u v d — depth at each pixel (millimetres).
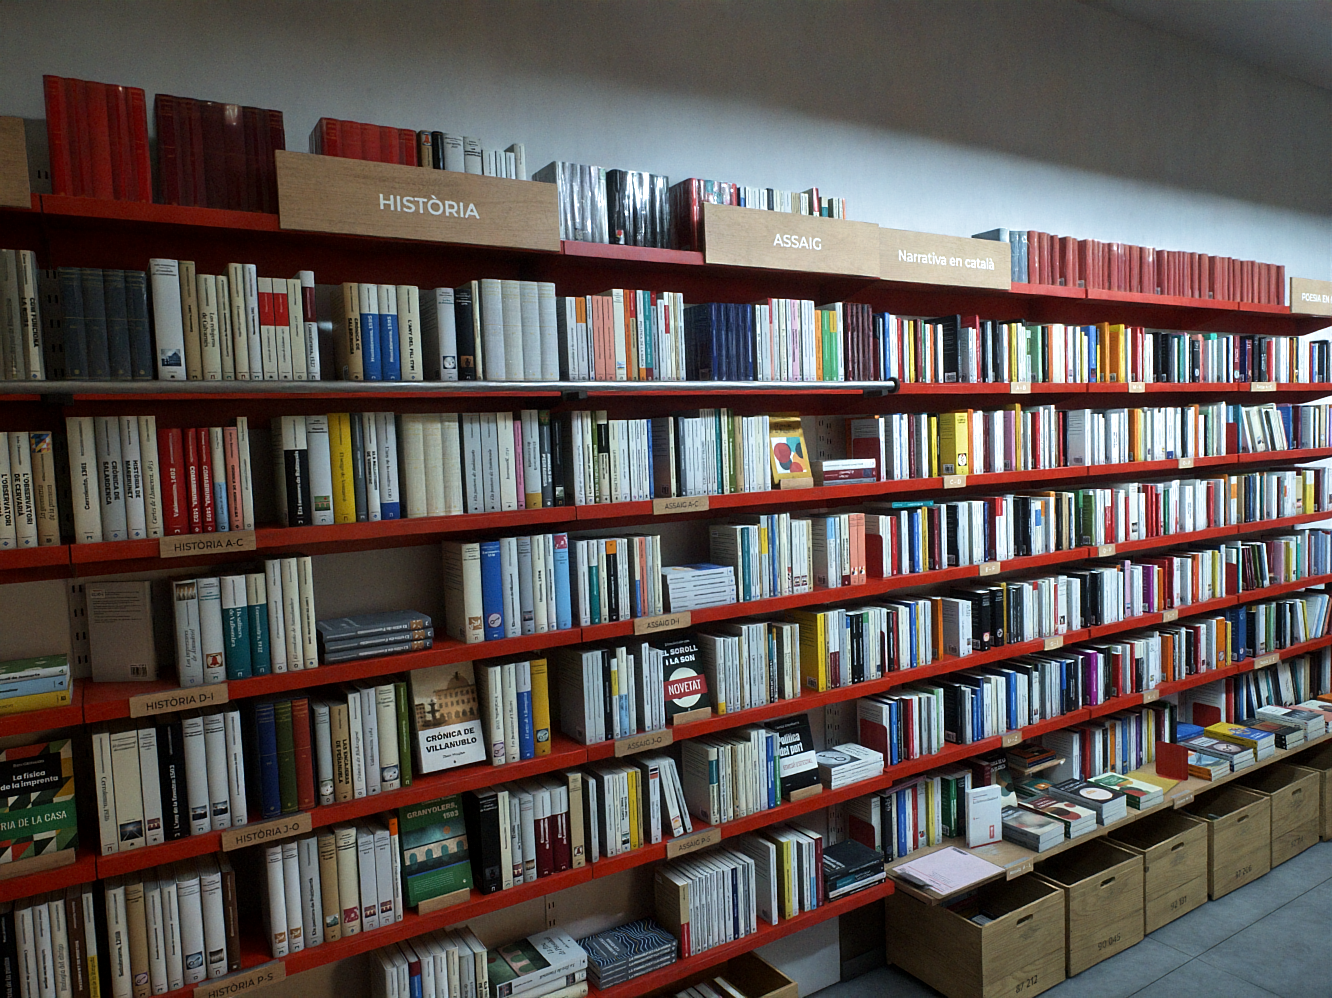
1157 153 3918
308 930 1962
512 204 2104
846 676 2740
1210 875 3532
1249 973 3073
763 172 2836
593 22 2517
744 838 2714
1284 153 4469
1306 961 3128
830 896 2736
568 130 2489
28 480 1676
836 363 2673
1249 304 3875
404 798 2036
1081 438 3364
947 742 3100
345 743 1982
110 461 1737
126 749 1772
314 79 2148
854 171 3029
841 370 2684
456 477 2092
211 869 1891
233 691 1846
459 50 2325
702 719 2469
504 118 2393
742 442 2511
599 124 2537
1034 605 3263
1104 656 3469
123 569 1968
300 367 1907
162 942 1814
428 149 2084
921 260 2837
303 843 1950
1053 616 3297
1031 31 3465
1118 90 3760
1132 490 3517
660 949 2426
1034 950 2967
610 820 2337
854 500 2883
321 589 2197
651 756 2463
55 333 1893
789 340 2578
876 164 3079
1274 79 4396
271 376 1879
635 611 2356
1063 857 3531
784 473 2618
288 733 1921
